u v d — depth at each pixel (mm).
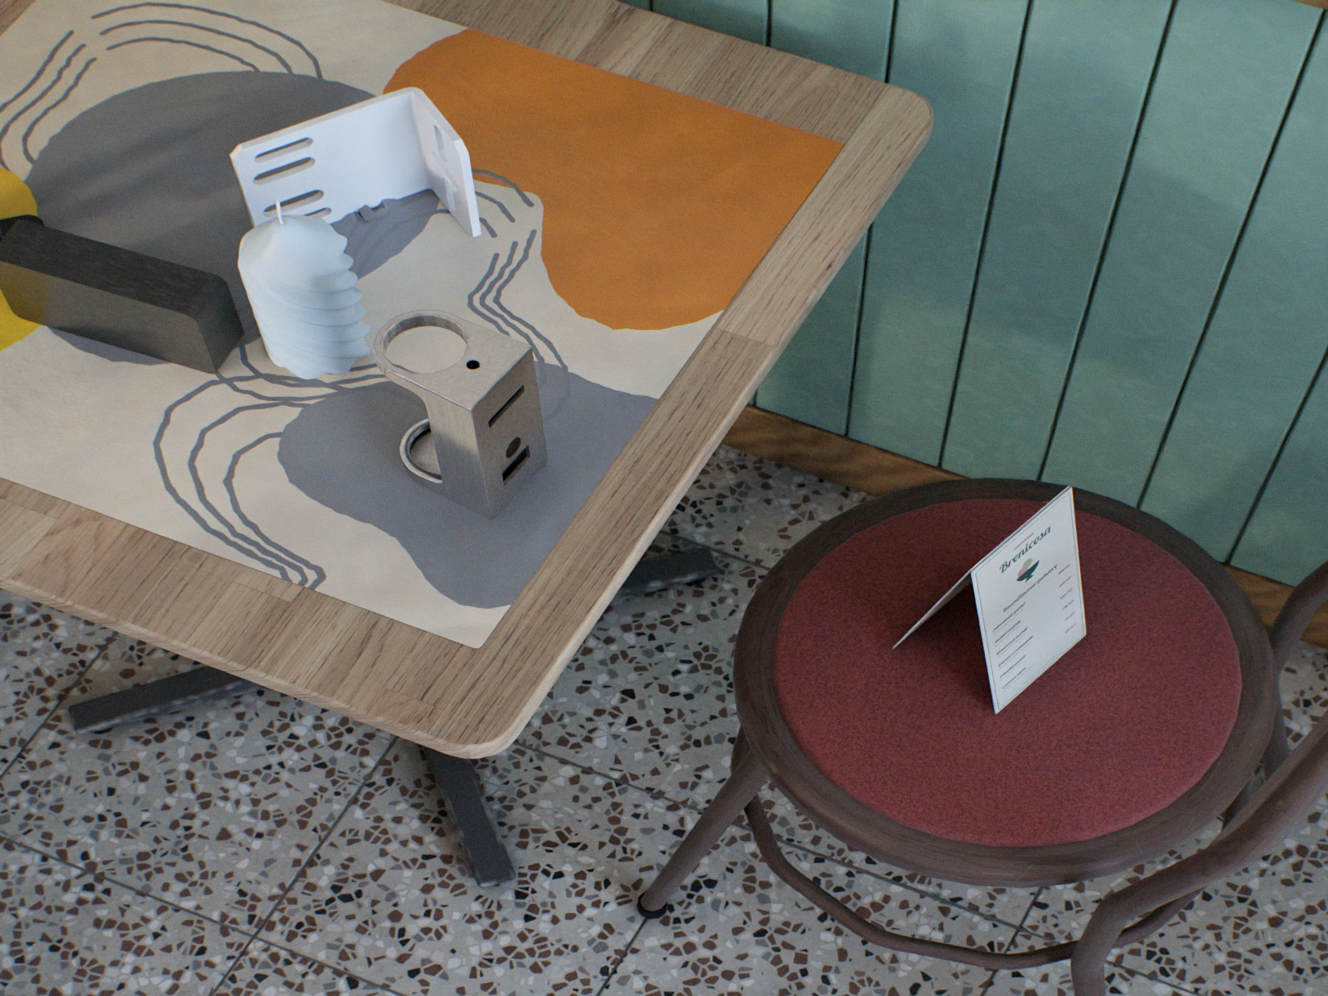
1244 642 1846
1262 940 2202
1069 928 2207
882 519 1900
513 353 1454
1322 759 1428
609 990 2174
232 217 1698
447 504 1580
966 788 1772
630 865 2236
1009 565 1665
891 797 1770
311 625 1535
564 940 2198
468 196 1634
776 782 1798
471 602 1543
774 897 2220
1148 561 1872
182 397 1621
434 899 2218
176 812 2260
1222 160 1750
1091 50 1698
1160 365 2025
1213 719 1804
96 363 1634
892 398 2253
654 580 2354
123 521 1572
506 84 1761
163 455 1598
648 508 1580
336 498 1581
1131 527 1897
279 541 1565
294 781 2277
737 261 1681
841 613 1845
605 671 2337
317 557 1559
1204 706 1808
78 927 2202
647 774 2282
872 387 2249
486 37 1784
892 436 2319
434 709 1505
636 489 1587
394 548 1563
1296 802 1446
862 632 1835
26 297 1617
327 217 1687
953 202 1930
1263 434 2058
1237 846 1486
